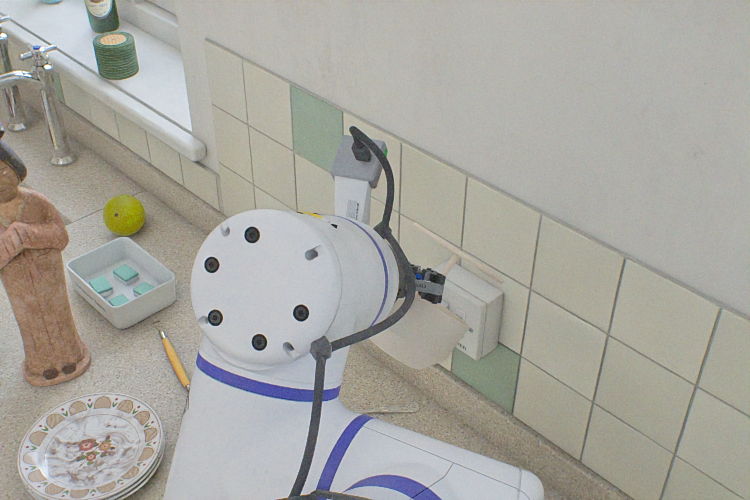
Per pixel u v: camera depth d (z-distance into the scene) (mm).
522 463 1122
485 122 938
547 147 889
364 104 1074
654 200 821
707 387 859
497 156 946
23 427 1171
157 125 1451
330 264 544
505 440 1127
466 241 1031
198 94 1361
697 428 891
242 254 553
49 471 1085
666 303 853
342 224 625
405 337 843
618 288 893
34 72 1575
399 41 982
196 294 563
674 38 737
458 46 920
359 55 1042
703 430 887
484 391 1130
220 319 557
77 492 1053
